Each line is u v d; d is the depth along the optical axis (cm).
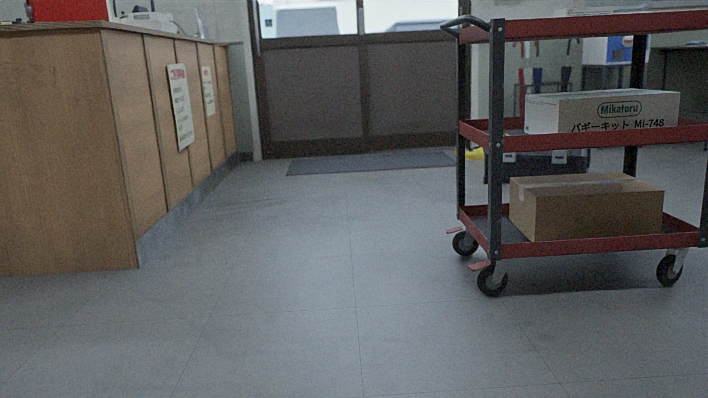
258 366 134.0
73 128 191.0
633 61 189.7
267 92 414.6
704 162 334.2
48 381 132.3
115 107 191.4
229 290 180.5
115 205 198.5
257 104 414.4
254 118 415.0
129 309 170.1
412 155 408.2
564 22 142.8
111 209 198.9
